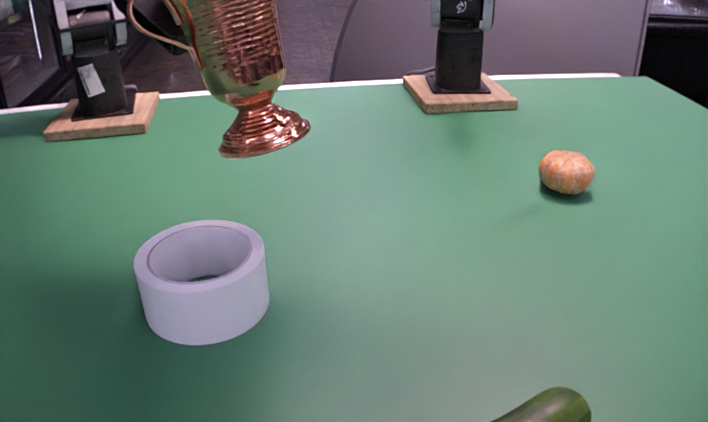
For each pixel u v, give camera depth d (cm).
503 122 81.8
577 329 43.4
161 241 45.7
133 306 46.2
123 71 431.2
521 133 78.2
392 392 38.3
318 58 449.8
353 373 39.9
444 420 36.2
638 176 66.7
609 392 37.7
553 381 38.8
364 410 37.0
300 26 557.4
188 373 39.8
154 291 40.6
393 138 76.5
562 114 85.0
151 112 83.6
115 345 42.2
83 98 79.4
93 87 78.4
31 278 49.4
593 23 151.4
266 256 52.6
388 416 36.5
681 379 38.3
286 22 575.8
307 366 40.5
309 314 45.5
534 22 156.2
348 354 41.6
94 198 62.6
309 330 43.9
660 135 78.3
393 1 165.2
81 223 57.9
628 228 56.3
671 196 62.3
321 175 67.0
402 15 166.4
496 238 55.0
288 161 70.4
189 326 41.4
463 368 40.2
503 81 99.2
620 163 69.9
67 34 73.5
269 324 44.5
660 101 91.5
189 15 36.6
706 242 53.9
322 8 642.9
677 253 52.3
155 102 87.2
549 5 152.8
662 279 48.8
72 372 39.6
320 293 47.8
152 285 40.6
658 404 36.5
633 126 81.1
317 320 44.9
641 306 45.6
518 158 71.0
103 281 49.2
